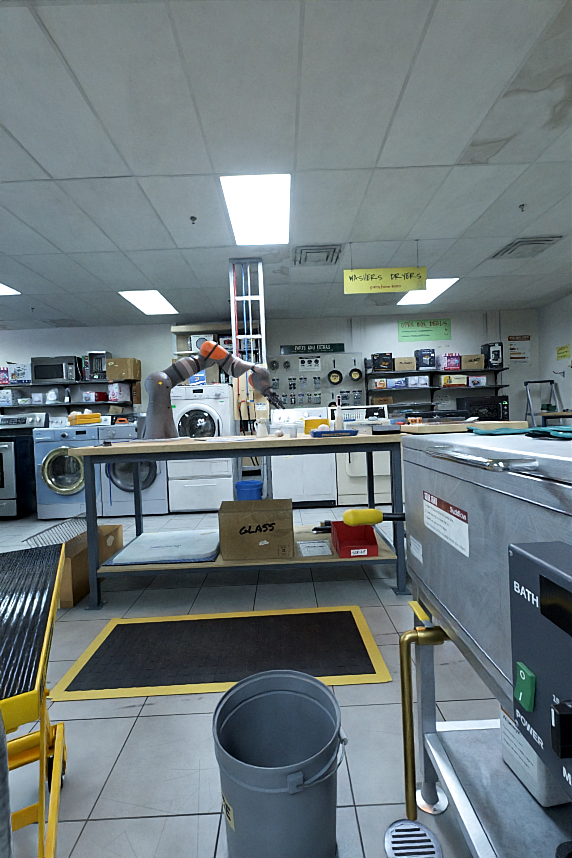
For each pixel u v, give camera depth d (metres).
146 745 1.159
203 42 1.909
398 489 2.068
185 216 3.501
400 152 2.770
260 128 2.485
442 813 0.925
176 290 5.417
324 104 2.318
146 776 1.056
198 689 1.389
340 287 5.587
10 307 5.849
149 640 1.719
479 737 0.922
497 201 3.474
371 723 1.205
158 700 1.346
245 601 2.059
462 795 0.786
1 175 2.834
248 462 6.749
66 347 7.144
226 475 4.126
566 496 0.408
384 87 2.215
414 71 2.121
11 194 3.065
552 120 2.525
